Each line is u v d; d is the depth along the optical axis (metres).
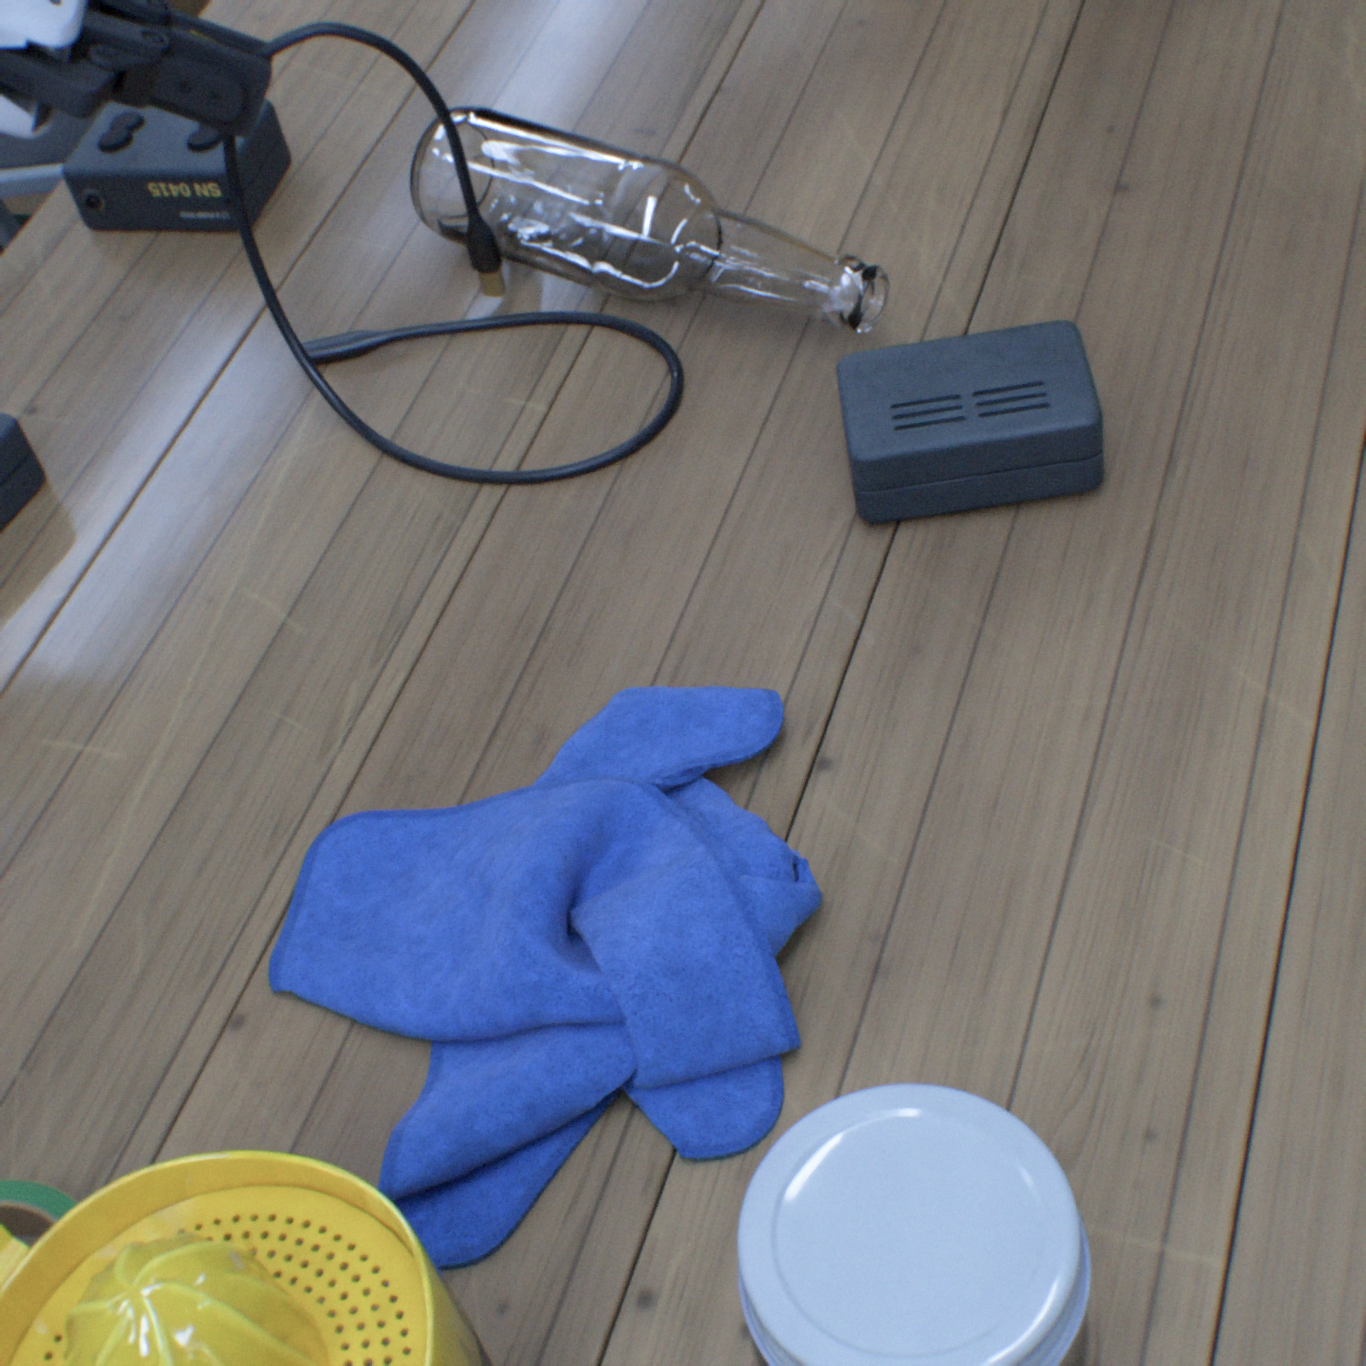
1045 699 0.707
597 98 1.011
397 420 0.870
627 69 1.024
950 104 0.955
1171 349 0.816
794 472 0.806
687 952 0.621
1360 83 0.912
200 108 0.791
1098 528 0.757
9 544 0.859
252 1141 0.643
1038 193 0.899
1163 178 0.890
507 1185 0.614
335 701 0.765
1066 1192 0.442
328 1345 0.491
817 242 0.902
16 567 0.849
